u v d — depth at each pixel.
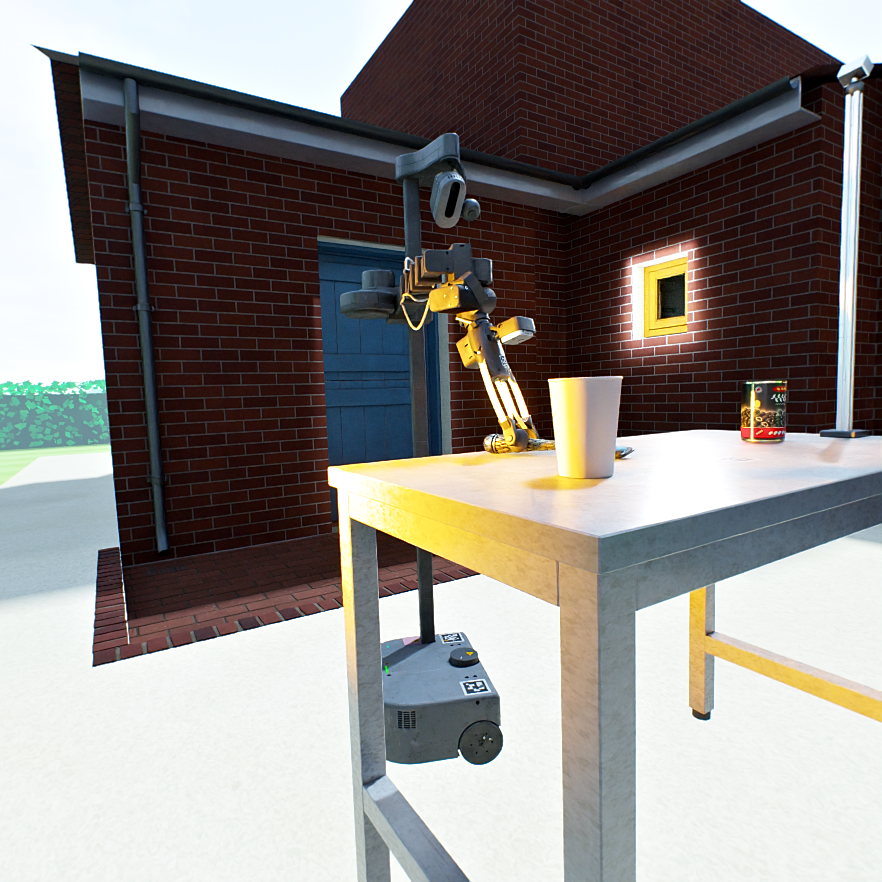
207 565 3.194
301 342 3.679
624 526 0.414
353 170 3.781
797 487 0.548
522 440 0.891
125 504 3.196
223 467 3.466
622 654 0.424
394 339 4.387
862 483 0.612
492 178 4.092
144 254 3.110
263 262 3.522
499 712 1.212
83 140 5.231
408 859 0.724
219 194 3.364
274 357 3.592
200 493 3.405
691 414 4.140
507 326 0.900
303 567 3.094
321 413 3.779
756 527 0.499
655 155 3.946
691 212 4.021
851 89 0.992
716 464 0.730
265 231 3.518
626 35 5.307
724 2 6.064
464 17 5.272
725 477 0.623
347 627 0.851
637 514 0.453
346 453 4.229
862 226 3.616
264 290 3.535
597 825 0.425
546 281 5.036
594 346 4.905
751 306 3.701
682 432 1.278
